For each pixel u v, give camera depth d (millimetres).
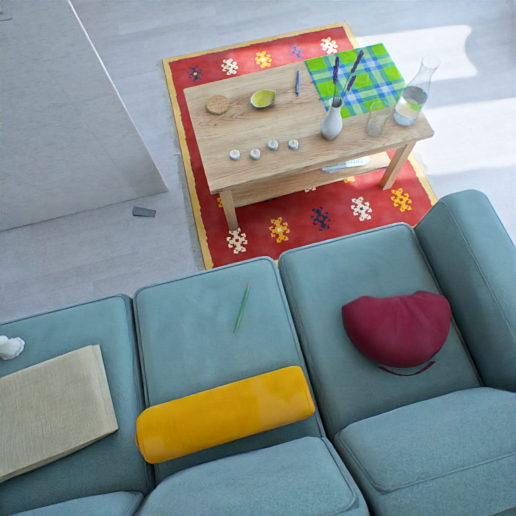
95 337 1048
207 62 2030
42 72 1017
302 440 855
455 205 989
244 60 2028
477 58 1991
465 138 1793
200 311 1062
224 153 1283
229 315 1058
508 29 2070
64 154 1328
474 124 1823
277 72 1421
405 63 1992
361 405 956
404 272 1087
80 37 955
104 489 907
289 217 1651
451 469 590
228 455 921
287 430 937
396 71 1401
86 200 1621
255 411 842
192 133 1847
